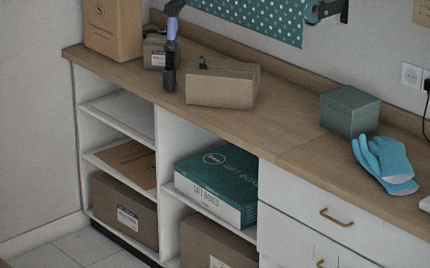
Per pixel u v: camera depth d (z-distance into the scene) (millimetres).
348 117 3200
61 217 4286
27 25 3817
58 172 4192
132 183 3963
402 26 3189
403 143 3214
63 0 3892
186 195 3724
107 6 3762
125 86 3672
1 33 3747
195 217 3828
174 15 3409
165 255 3963
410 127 3272
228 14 3572
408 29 3174
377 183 2976
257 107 3458
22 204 4118
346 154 3144
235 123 3344
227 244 3658
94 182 4182
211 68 3469
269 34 3437
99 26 3849
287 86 3622
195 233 3761
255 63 3774
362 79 3402
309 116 3394
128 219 4091
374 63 3335
